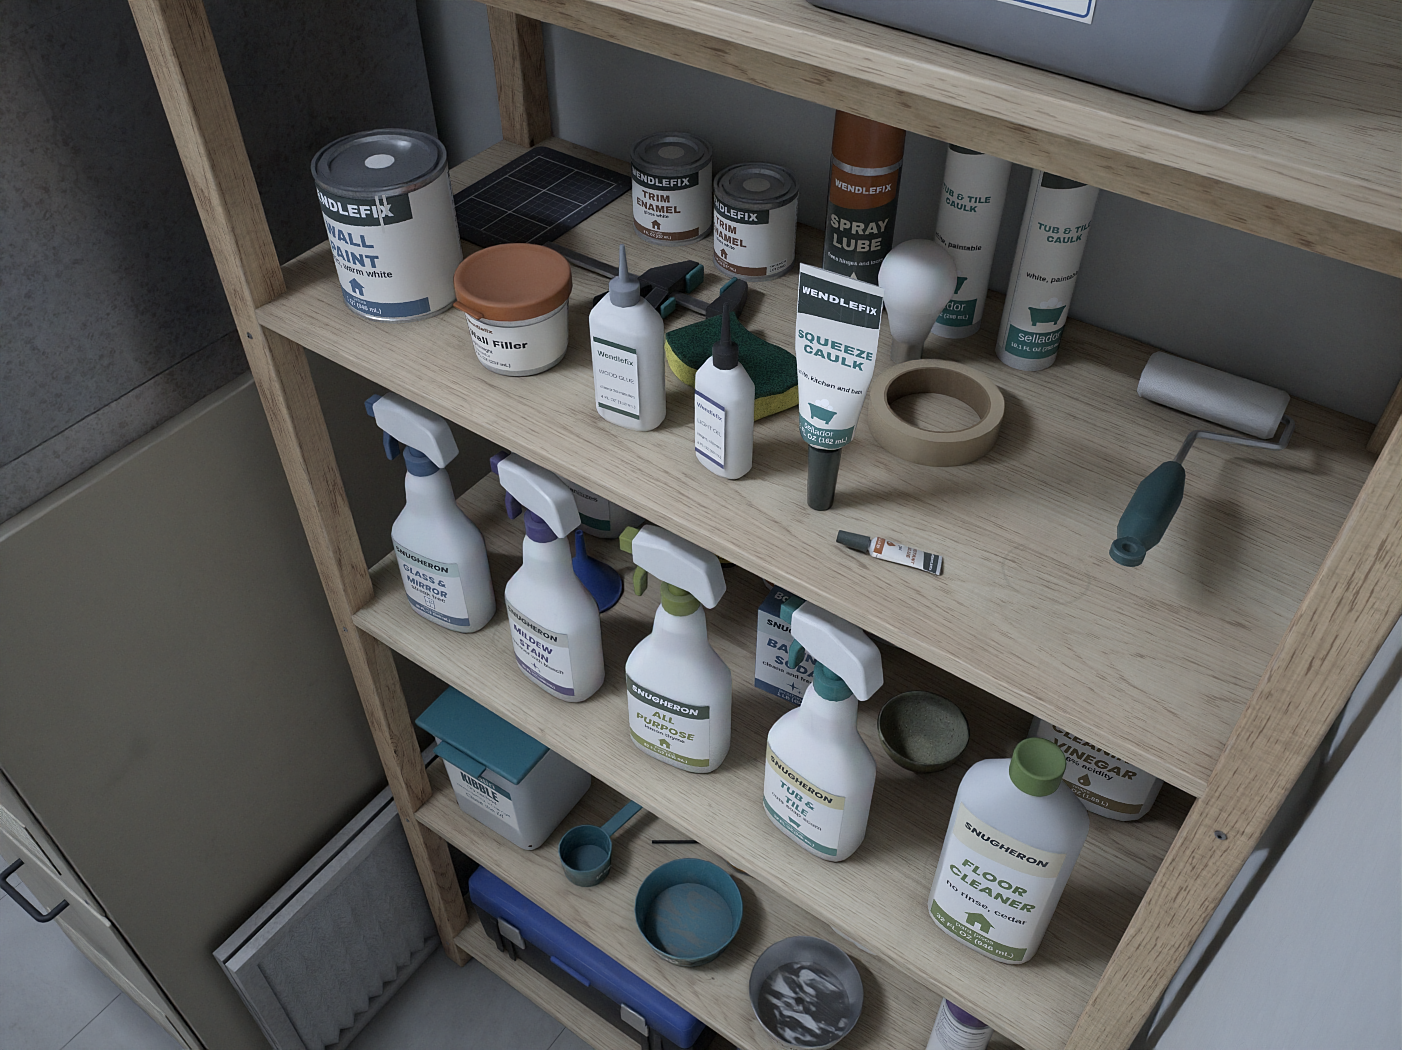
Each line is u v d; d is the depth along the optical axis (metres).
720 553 0.823
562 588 1.118
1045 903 0.933
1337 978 0.384
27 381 1.027
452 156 1.369
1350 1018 0.342
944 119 0.572
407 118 1.261
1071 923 1.041
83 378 1.070
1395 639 0.662
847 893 1.062
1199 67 0.468
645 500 0.846
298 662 1.448
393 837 1.697
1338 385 0.909
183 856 1.420
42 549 1.085
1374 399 0.899
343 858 1.606
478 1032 1.830
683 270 1.023
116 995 1.873
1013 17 0.503
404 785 1.533
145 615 1.218
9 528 1.056
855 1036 1.367
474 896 1.734
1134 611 0.769
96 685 1.202
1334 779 0.627
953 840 0.947
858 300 0.716
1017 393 0.932
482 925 1.811
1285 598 0.777
